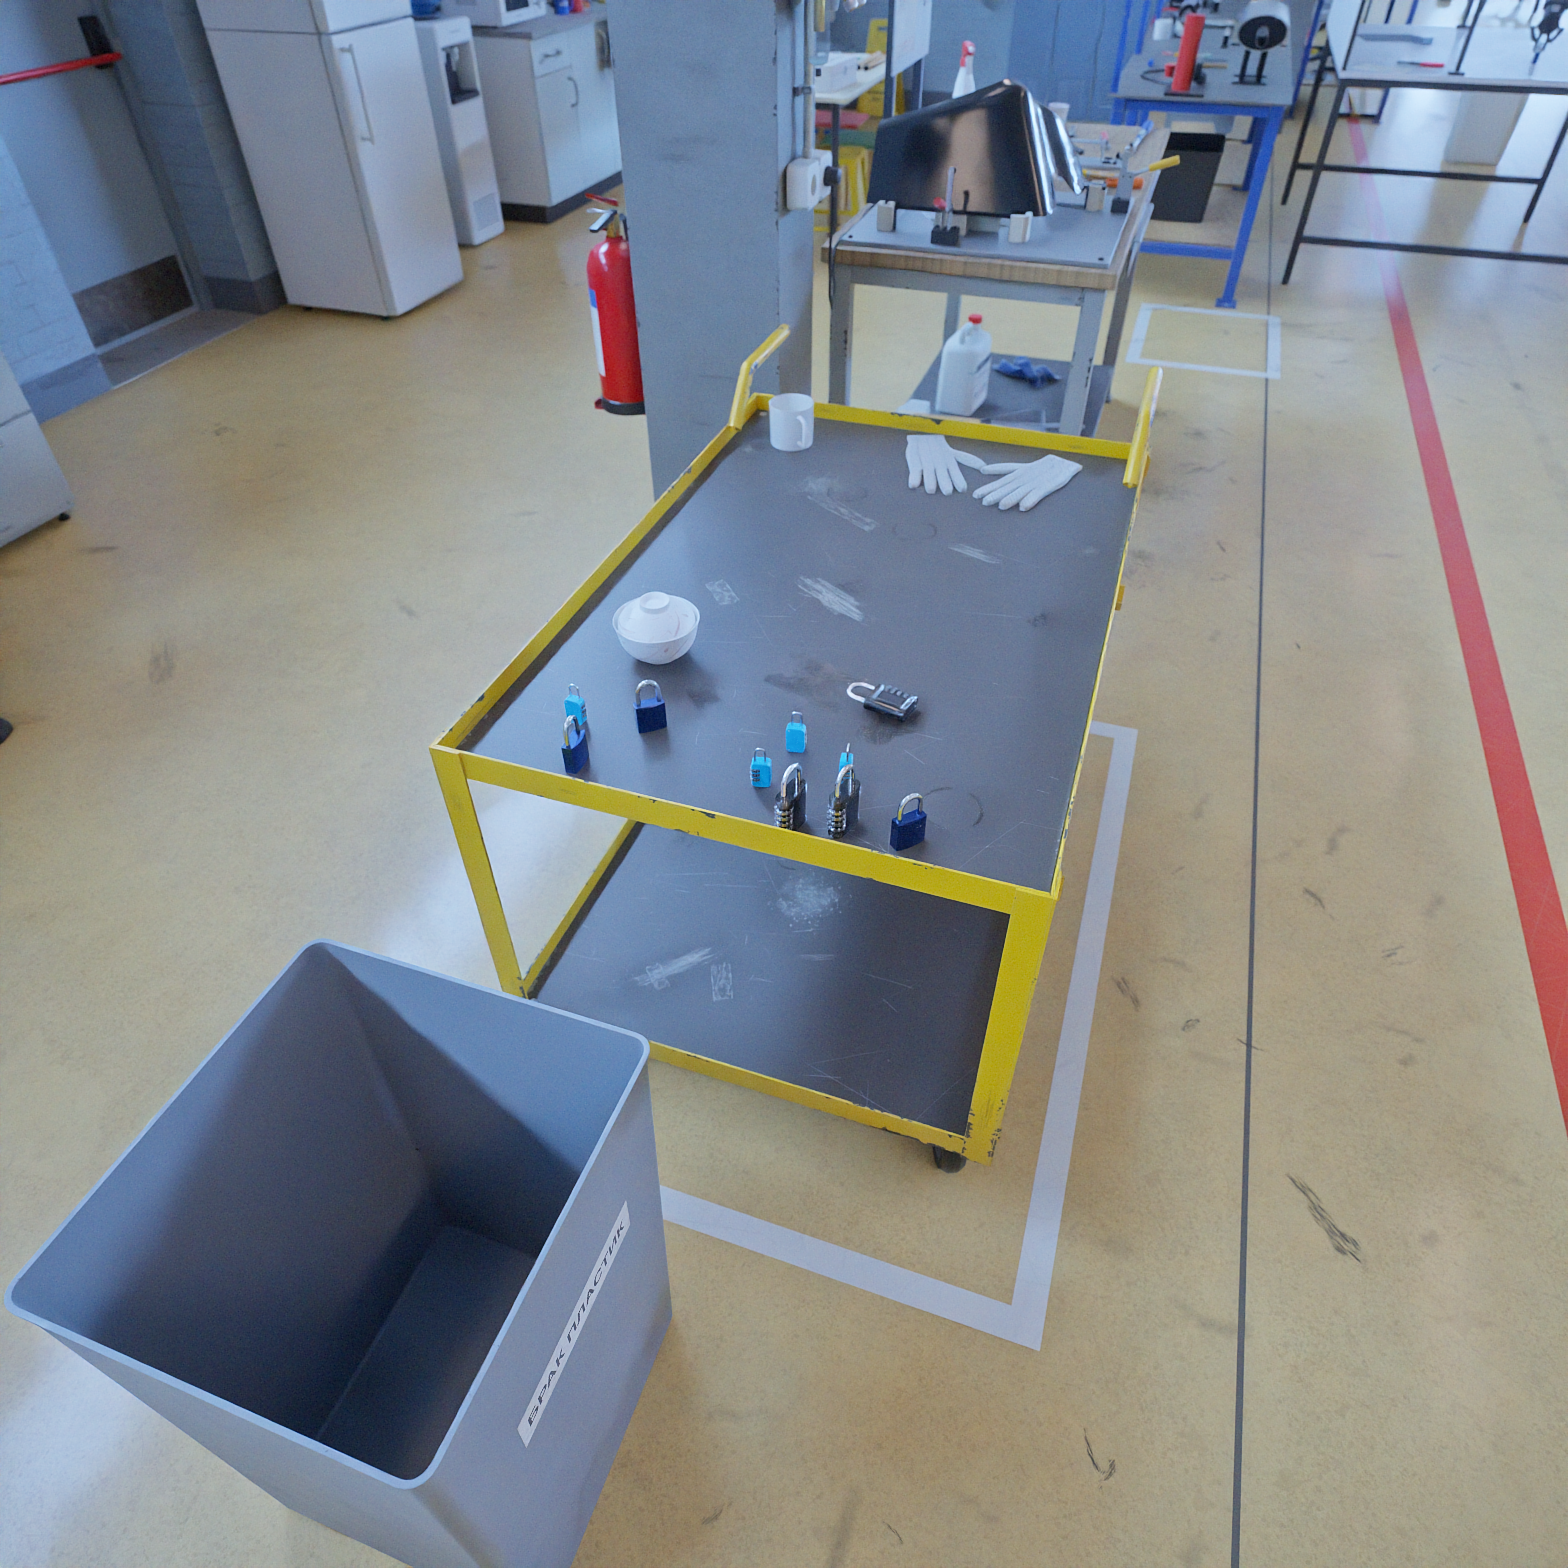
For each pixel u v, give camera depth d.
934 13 7.705
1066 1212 1.691
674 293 2.360
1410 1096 1.839
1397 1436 1.453
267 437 3.888
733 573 1.722
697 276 2.318
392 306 4.705
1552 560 3.160
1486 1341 1.542
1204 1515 1.387
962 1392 1.499
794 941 1.840
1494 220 5.830
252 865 2.277
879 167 2.592
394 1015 1.304
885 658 1.542
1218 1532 1.373
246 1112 1.201
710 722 1.436
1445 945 2.085
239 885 2.234
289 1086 1.263
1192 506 3.430
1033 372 3.797
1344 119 7.828
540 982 1.780
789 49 2.046
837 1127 1.806
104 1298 1.058
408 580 3.137
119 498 3.541
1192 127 5.984
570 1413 1.183
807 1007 1.737
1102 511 1.865
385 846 2.316
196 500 3.526
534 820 2.372
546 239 5.731
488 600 3.051
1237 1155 1.761
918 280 2.547
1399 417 3.925
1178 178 4.891
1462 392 4.090
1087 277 2.397
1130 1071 1.881
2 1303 1.602
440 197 4.820
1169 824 2.344
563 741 1.409
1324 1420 1.468
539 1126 1.359
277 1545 1.372
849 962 1.805
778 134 2.086
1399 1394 1.492
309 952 1.248
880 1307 1.586
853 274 2.589
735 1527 1.382
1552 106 8.108
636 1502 1.404
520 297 5.024
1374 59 4.692
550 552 3.250
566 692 1.489
